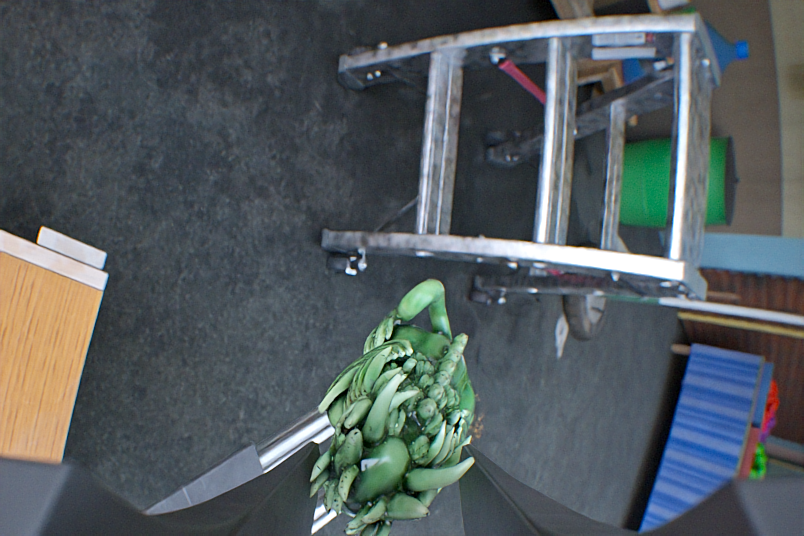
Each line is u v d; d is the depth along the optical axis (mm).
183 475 992
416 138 1170
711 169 1437
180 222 879
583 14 1275
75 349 282
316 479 130
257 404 1063
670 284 619
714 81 587
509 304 1547
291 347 1083
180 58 800
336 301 1129
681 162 552
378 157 1113
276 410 1094
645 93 716
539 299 1661
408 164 1172
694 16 493
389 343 167
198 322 945
